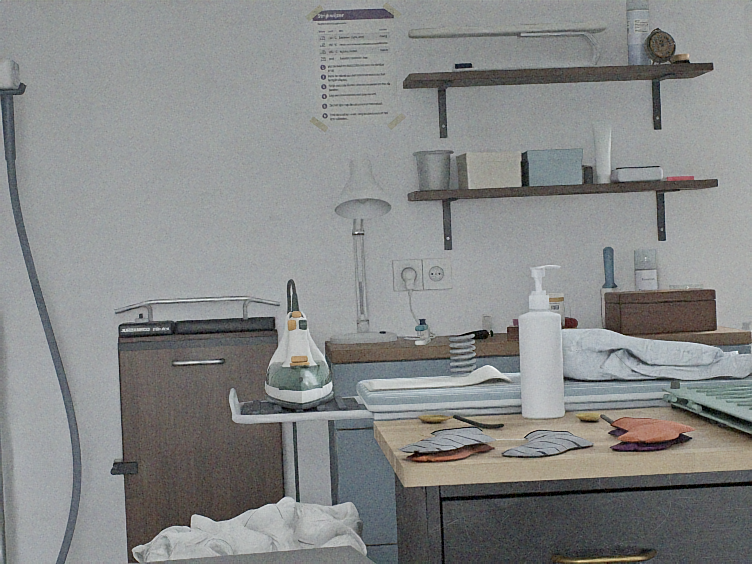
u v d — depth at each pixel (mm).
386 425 2779
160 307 4617
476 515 2279
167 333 4478
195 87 4612
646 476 2292
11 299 4591
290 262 4637
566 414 2831
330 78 4632
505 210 4671
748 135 4755
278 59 4625
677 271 4704
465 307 4669
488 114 4663
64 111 4591
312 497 4652
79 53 4591
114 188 4603
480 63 4659
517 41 4665
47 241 4594
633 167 4497
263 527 2583
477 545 2280
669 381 2970
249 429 4497
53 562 4611
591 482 2287
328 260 4643
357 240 4647
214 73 4614
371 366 4220
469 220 4665
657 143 4694
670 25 4691
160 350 4478
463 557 2279
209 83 4614
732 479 2299
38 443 4603
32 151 4588
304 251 4638
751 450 2285
